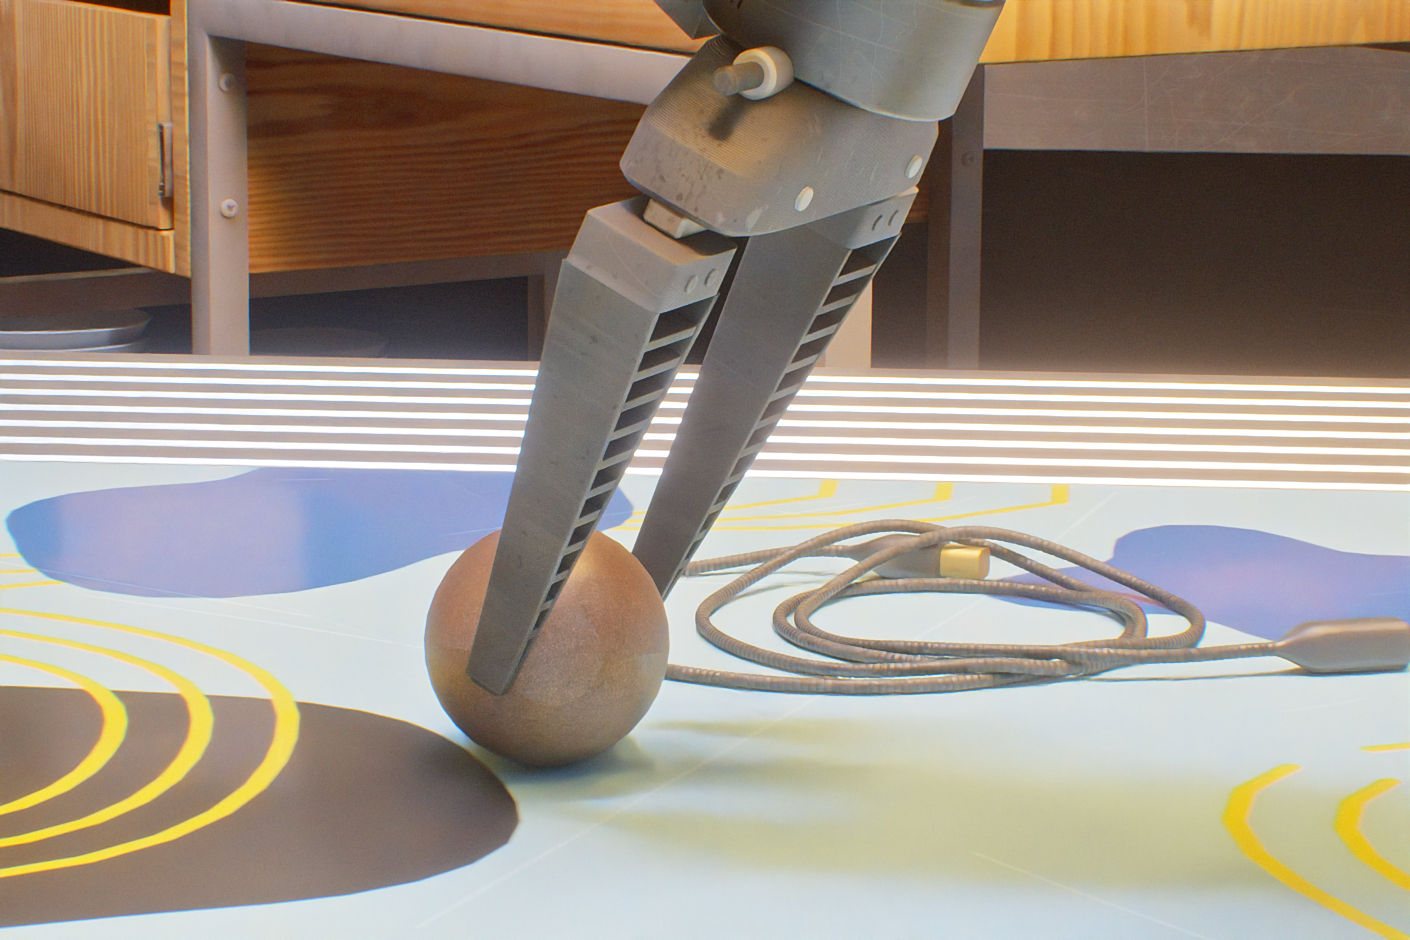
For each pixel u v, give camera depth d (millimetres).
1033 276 3250
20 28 2232
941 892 872
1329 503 1303
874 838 914
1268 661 1086
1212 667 1079
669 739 999
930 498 1306
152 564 1196
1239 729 1014
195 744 991
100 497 1296
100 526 1251
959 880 881
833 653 1085
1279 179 3224
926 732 1008
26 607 1138
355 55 1915
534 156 2191
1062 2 1647
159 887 871
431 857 896
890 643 1077
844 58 882
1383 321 3240
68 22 2178
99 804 936
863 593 1162
